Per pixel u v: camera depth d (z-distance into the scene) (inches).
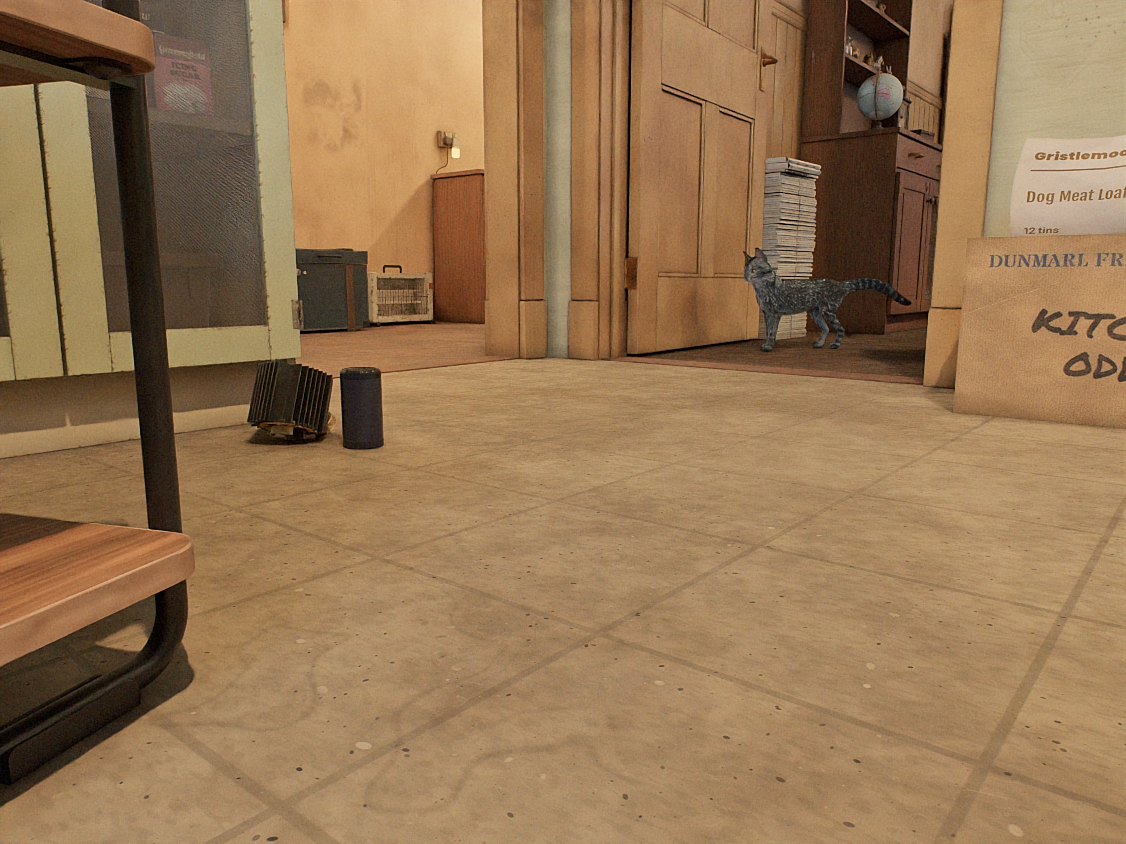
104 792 14.34
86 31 13.65
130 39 14.51
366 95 161.12
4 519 18.48
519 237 91.72
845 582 24.39
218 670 18.83
